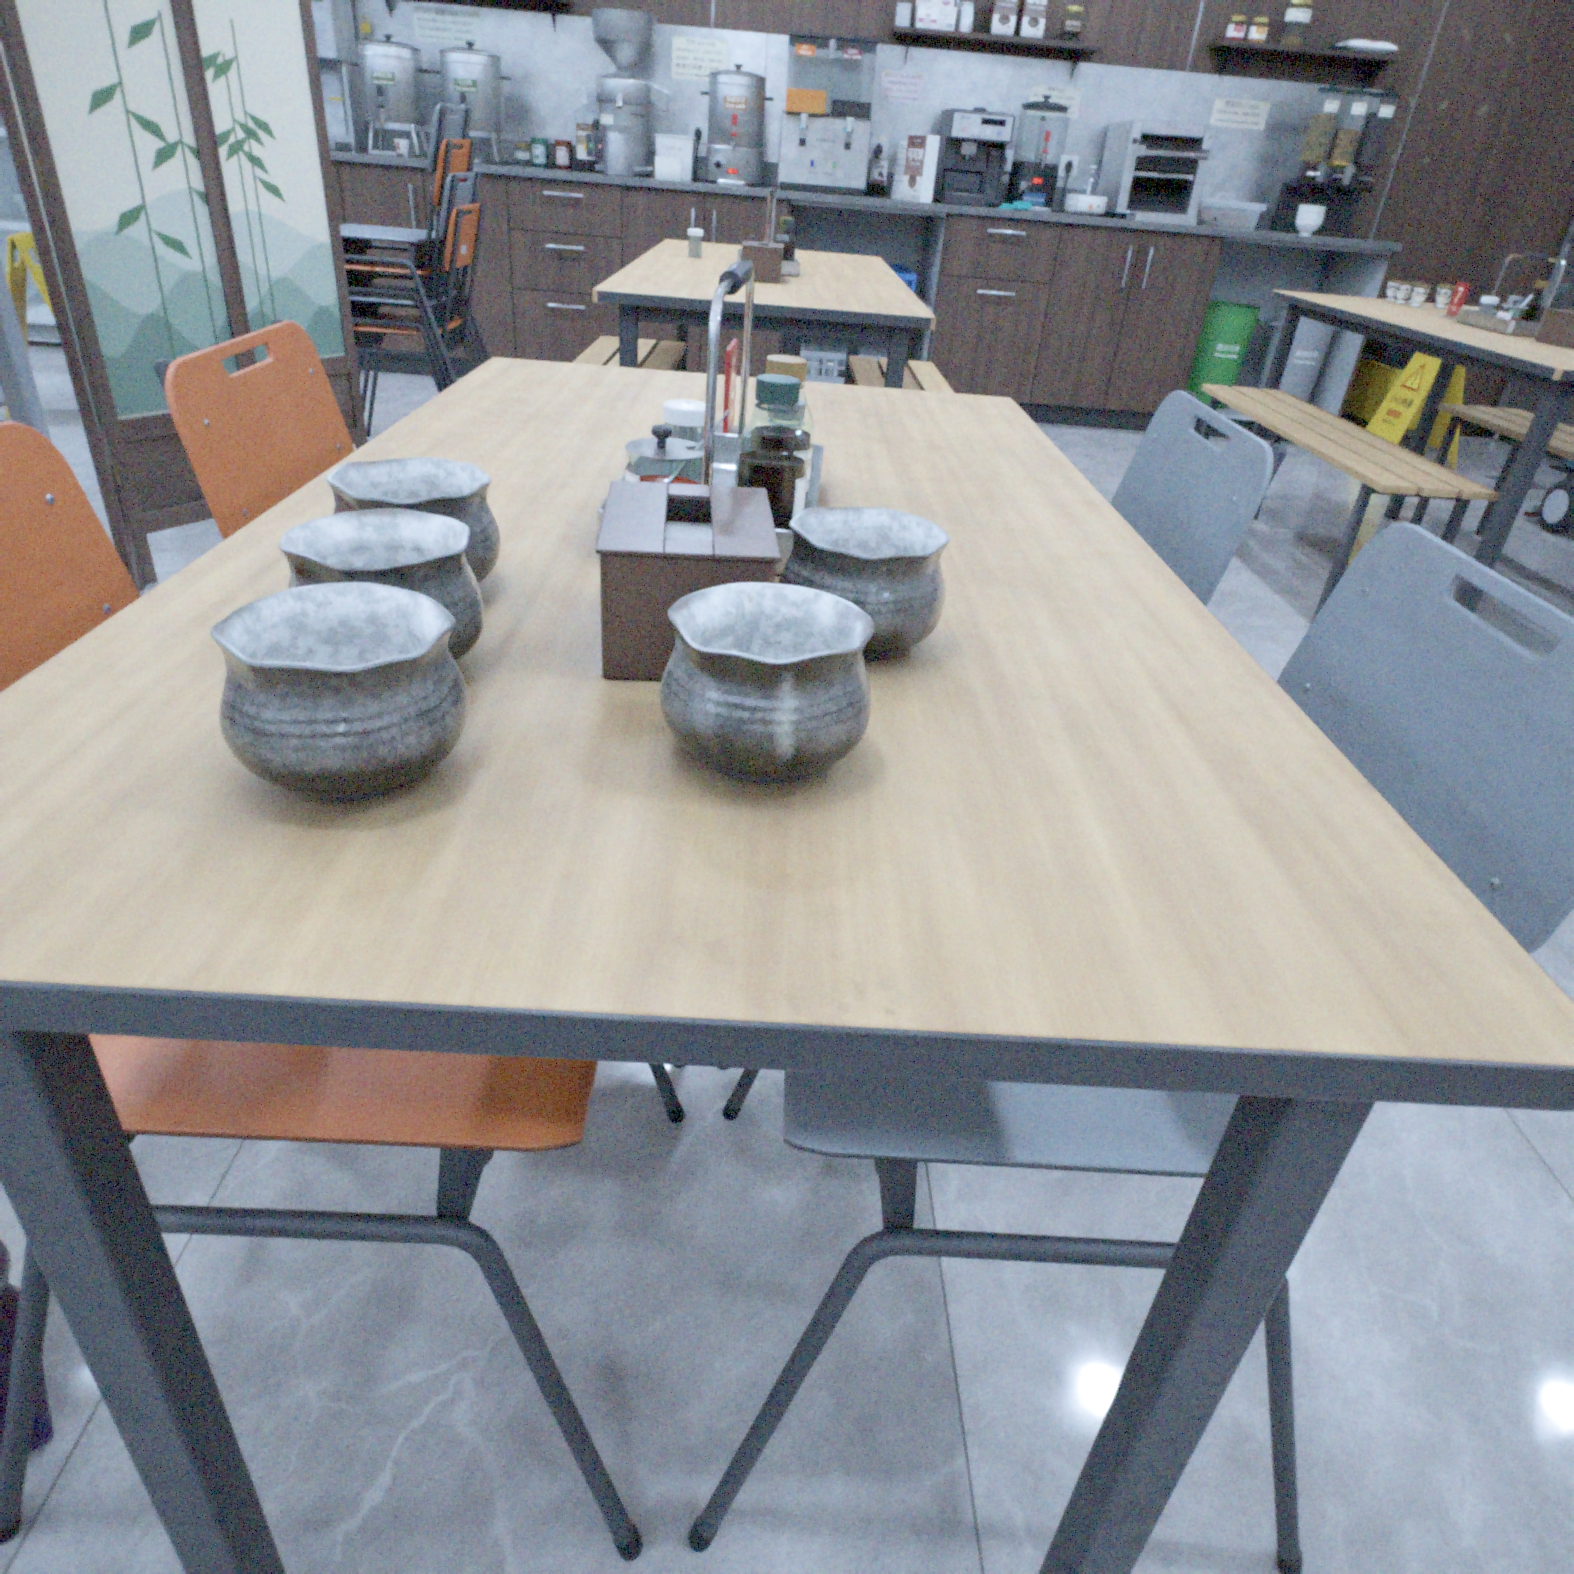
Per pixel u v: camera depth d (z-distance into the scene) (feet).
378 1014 1.252
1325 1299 3.732
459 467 2.361
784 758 1.631
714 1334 3.454
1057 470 3.784
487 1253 2.318
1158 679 2.237
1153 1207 4.015
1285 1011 1.352
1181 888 1.573
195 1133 2.258
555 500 3.016
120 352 7.767
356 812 1.582
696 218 15.057
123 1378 1.939
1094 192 16.603
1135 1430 2.065
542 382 4.446
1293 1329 3.624
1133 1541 2.265
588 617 2.295
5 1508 2.738
